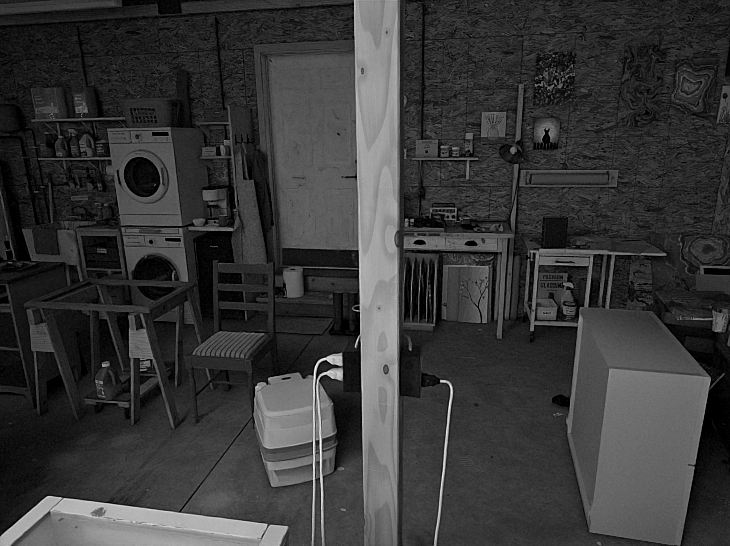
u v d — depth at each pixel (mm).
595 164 4266
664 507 2043
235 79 4626
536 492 2399
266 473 2564
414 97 4387
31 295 3156
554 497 2364
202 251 4567
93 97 4768
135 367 2926
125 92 4850
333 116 4663
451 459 2654
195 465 2636
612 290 4514
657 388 1926
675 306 3169
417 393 1177
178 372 3453
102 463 2664
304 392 2522
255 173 4613
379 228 1073
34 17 4606
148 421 3058
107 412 3167
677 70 3962
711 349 2969
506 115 4291
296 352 4021
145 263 4555
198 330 3324
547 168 4343
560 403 3135
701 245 4228
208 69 4647
